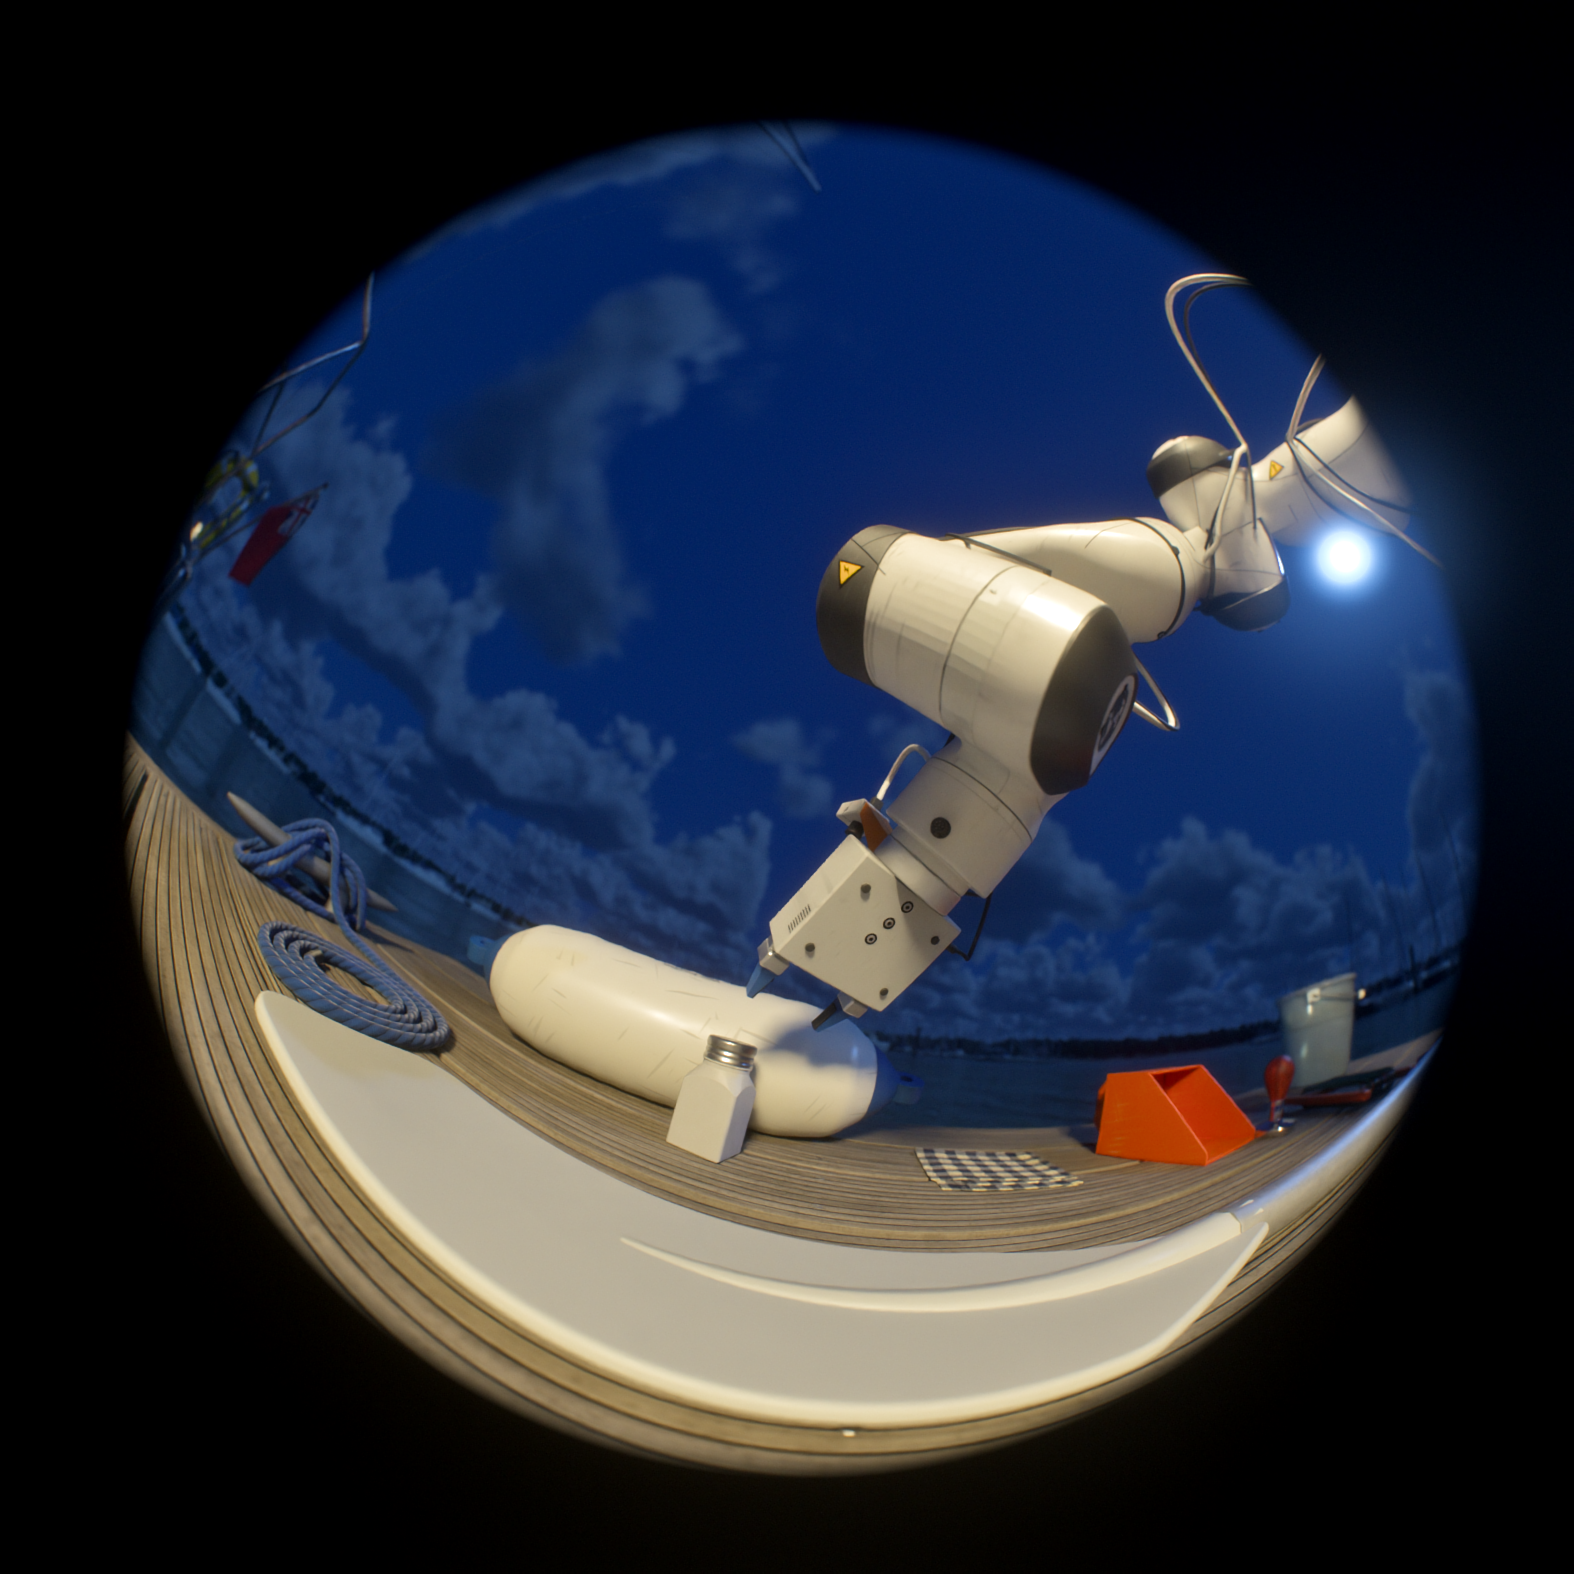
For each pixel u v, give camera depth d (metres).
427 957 0.442
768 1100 0.298
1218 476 0.166
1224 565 0.211
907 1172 0.255
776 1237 0.113
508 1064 0.238
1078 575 0.240
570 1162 0.125
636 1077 0.297
